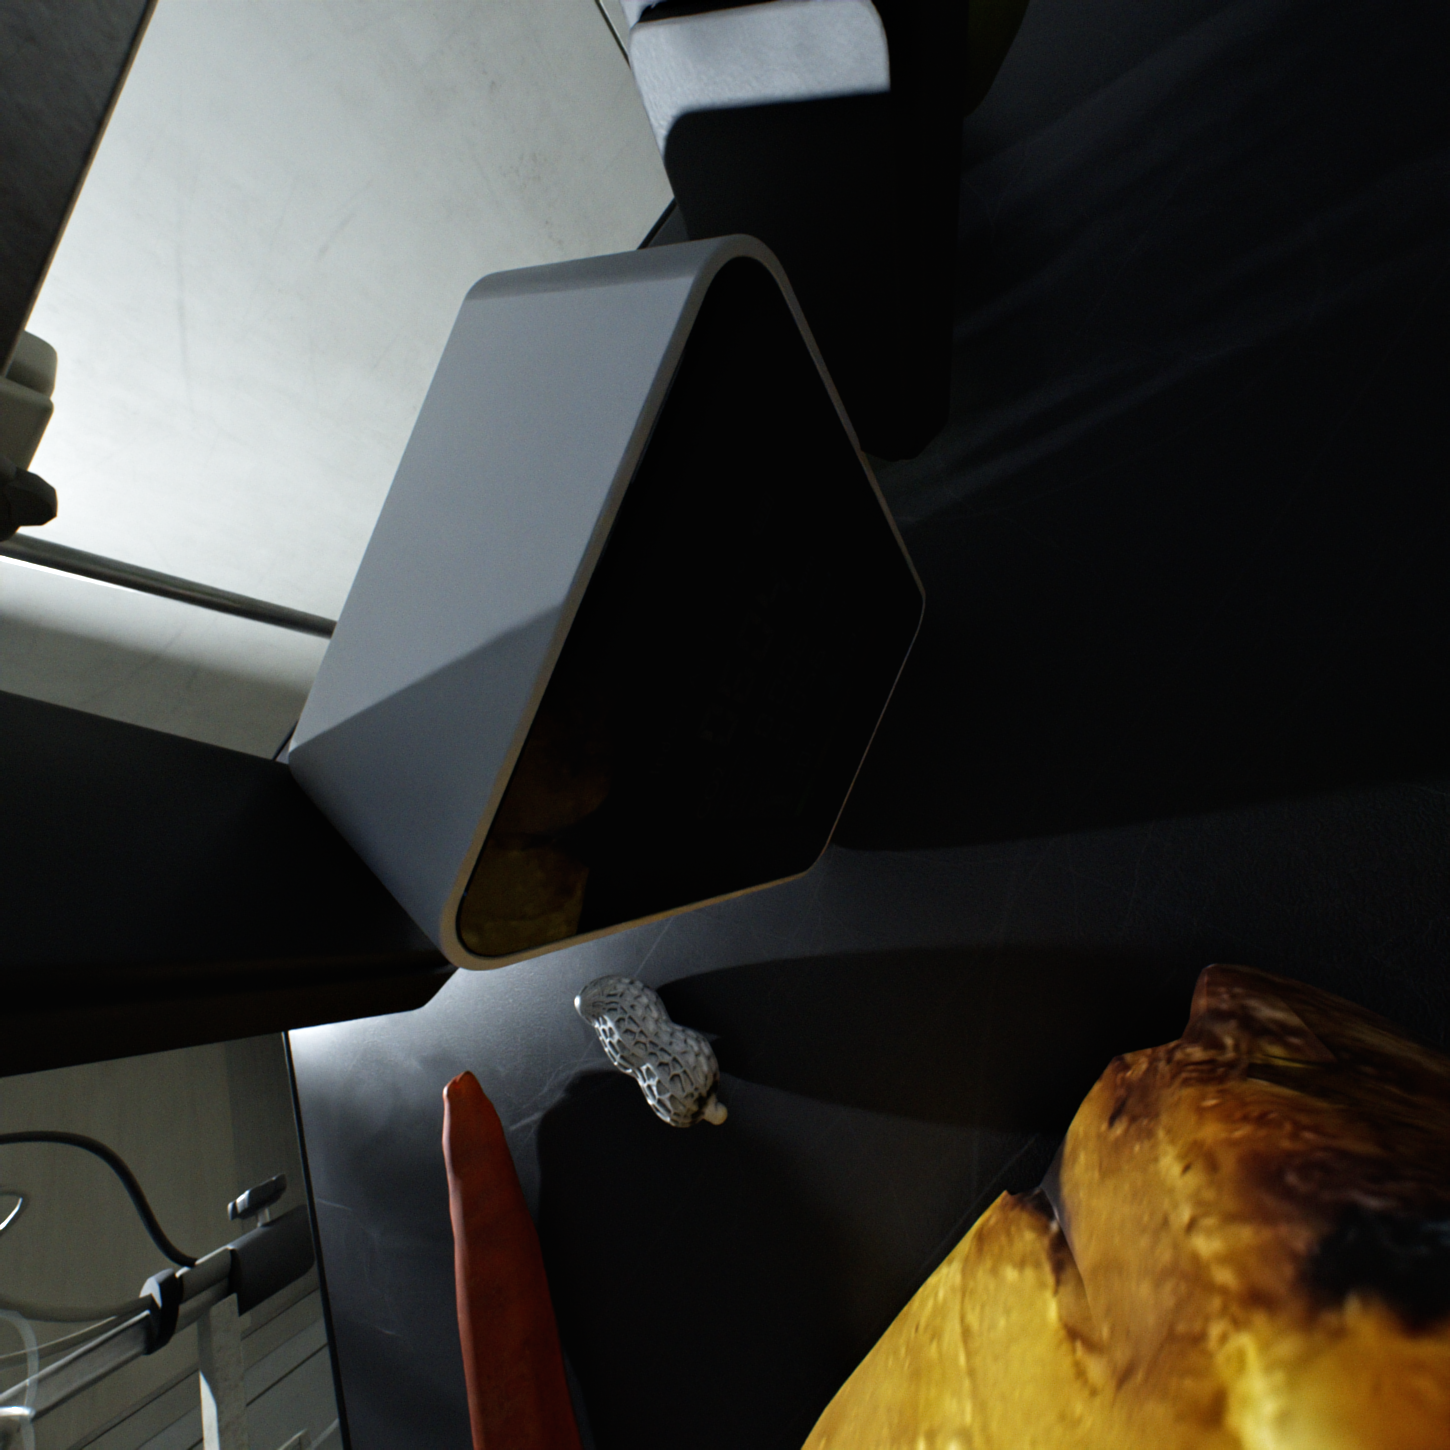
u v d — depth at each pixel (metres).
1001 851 0.103
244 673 1.039
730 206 0.052
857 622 0.091
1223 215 0.104
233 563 0.892
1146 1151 0.058
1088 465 0.108
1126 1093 0.069
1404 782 0.079
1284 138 0.101
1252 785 0.087
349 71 0.601
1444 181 0.089
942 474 0.122
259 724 1.137
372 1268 0.169
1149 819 0.093
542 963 0.156
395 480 0.056
